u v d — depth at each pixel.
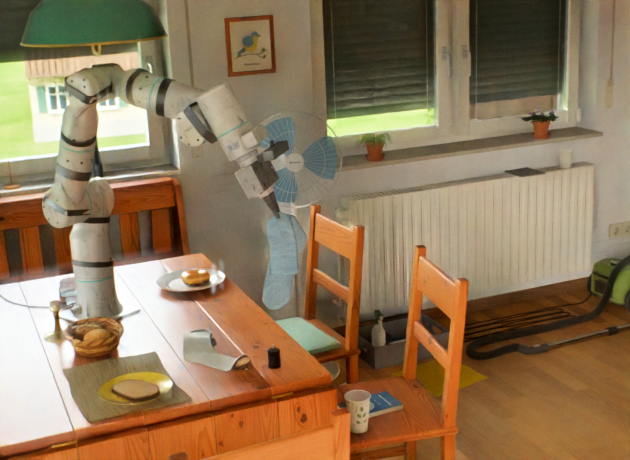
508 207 4.744
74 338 2.777
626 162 5.143
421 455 3.557
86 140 2.750
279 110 4.290
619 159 5.119
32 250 3.911
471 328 4.724
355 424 2.794
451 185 4.594
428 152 4.634
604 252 5.231
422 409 2.935
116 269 3.484
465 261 4.719
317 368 2.562
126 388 2.446
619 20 4.904
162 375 2.517
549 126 5.072
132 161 4.180
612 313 4.848
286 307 4.541
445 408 2.803
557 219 4.881
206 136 2.490
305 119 4.350
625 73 4.999
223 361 2.627
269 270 2.580
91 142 2.763
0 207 3.810
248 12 4.127
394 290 4.600
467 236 4.697
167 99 2.621
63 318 3.010
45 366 2.655
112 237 4.127
